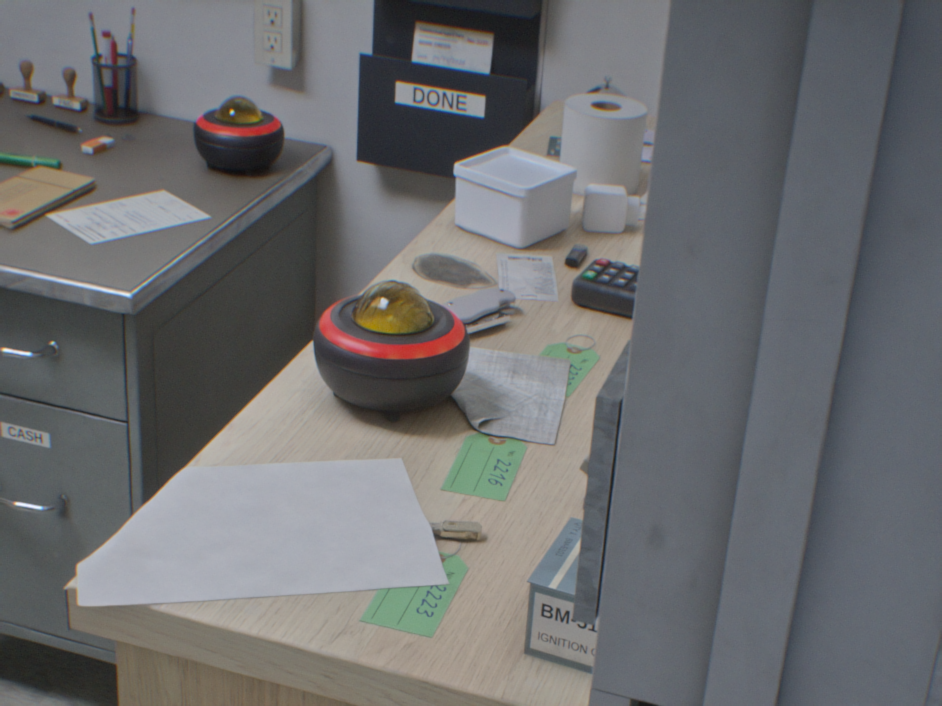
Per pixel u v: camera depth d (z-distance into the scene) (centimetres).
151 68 288.6
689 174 59.9
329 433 148.9
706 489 65.3
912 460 61.9
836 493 63.5
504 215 191.5
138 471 239.1
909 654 65.5
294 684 121.5
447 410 154.7
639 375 64.1
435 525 134.5
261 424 149.5
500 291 175.9
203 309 248.7
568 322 174.9
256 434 147.7
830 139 56.4
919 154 57.0
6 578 256.8
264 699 125.7
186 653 123.6
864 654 66.2
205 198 255.4
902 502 62.8
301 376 158.8
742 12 56.8
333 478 141.5
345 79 277.6
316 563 129.5
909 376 60.5
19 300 232.7
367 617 123.4
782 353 60.3
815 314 59.2
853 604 65.4
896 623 65.1
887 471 62.5
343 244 291.4
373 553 131.4
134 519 133.2
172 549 129.7
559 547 122.4
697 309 62.1
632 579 68.2
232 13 279.1
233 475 140.7
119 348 230.7
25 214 240.0
